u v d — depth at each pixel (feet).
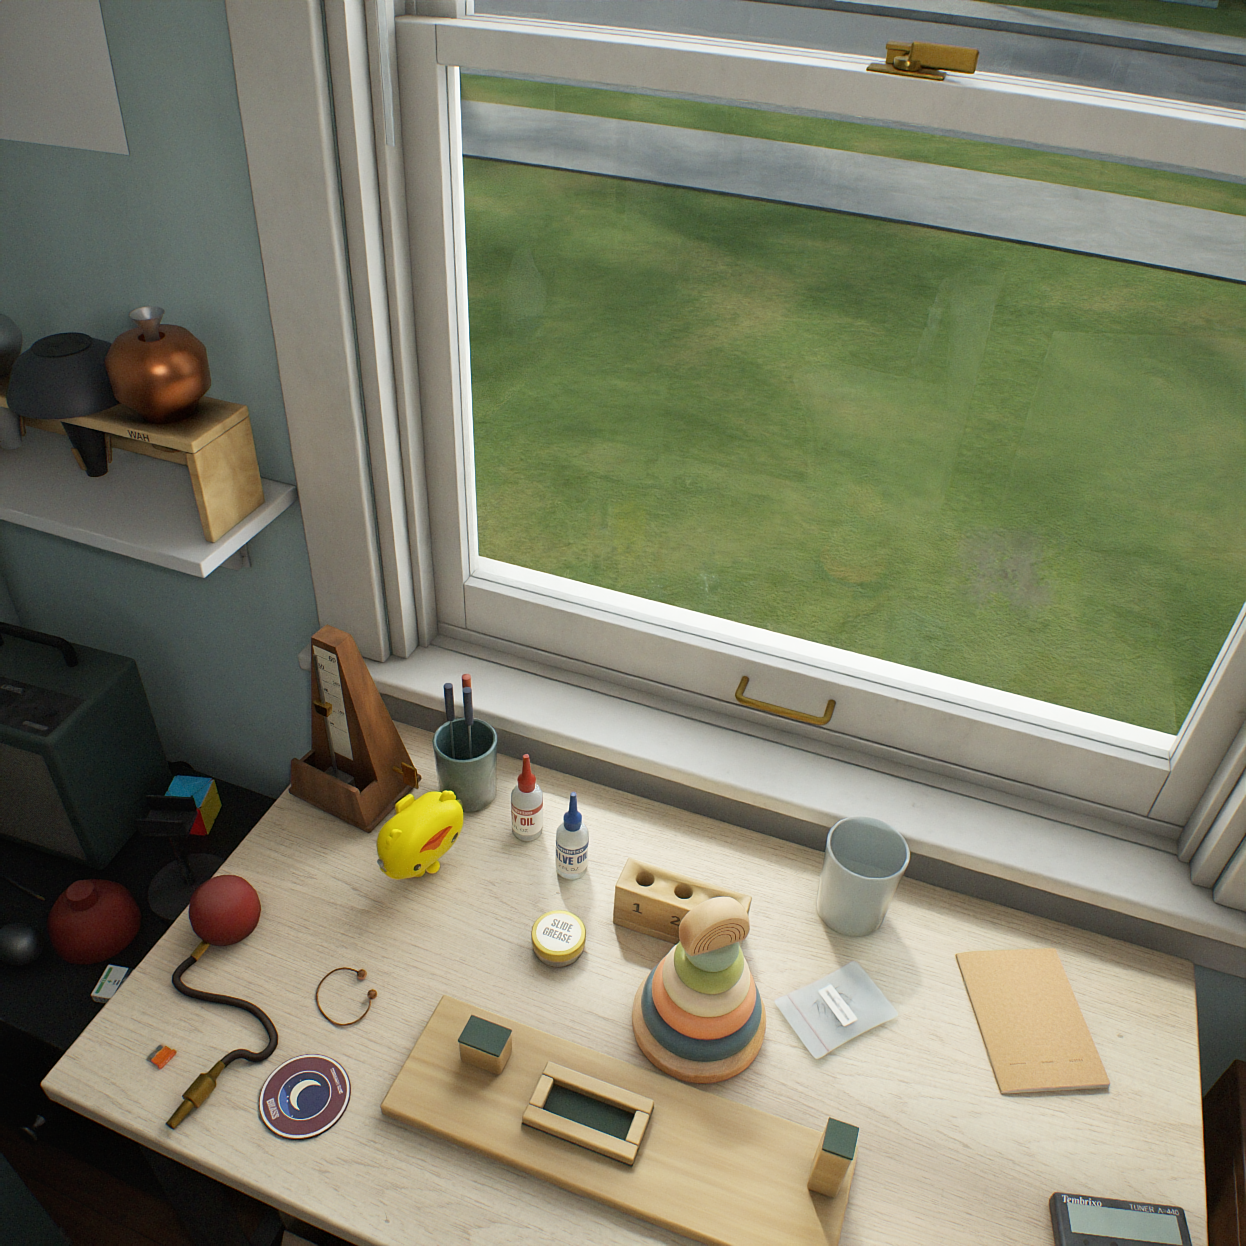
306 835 3.696
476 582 4.108
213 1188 3.659
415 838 3.344
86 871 4.459
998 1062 3.104
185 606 4.479
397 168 3.127
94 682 4.219
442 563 4.075
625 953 3.378
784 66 2.640
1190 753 3.381
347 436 3.527
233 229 3.275
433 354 3.531
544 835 3.753
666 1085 2.964
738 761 3.808
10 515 3.630
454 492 3.848
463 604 4.165
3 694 4.133
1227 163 2.411
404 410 3.578
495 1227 2.685
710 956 2.862
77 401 3.360
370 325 3.310
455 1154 2.834
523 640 4.162
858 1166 2.855
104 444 3.660
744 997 2.969
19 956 3.991
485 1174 2.794
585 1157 2.788
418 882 3.561
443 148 3.111
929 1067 3.101
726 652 3.840
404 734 4.122
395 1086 2.920
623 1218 2.720
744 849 3.744
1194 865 3.450
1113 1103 3.024
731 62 2.679
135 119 3.163
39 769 4.059
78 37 3.061
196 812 4.190
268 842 3.662
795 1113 2.973
